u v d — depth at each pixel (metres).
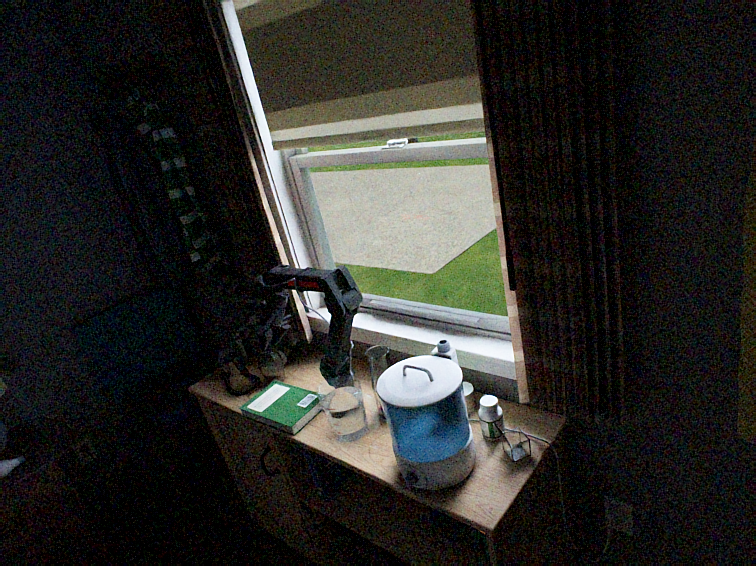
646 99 0.889
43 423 2.147
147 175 2.067
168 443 2.082
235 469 1.957
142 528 2.276
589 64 0.846
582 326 1.070
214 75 1.471
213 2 1.431
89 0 1.845
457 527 1.371
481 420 1.275
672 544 1.300
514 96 0.942
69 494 1.867
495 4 0.895
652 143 0.914
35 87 1.980
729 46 0.788
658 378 1.115
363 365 1.736
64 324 2.160
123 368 2.267
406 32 1.145
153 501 2.418
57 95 2.037
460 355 1.455
